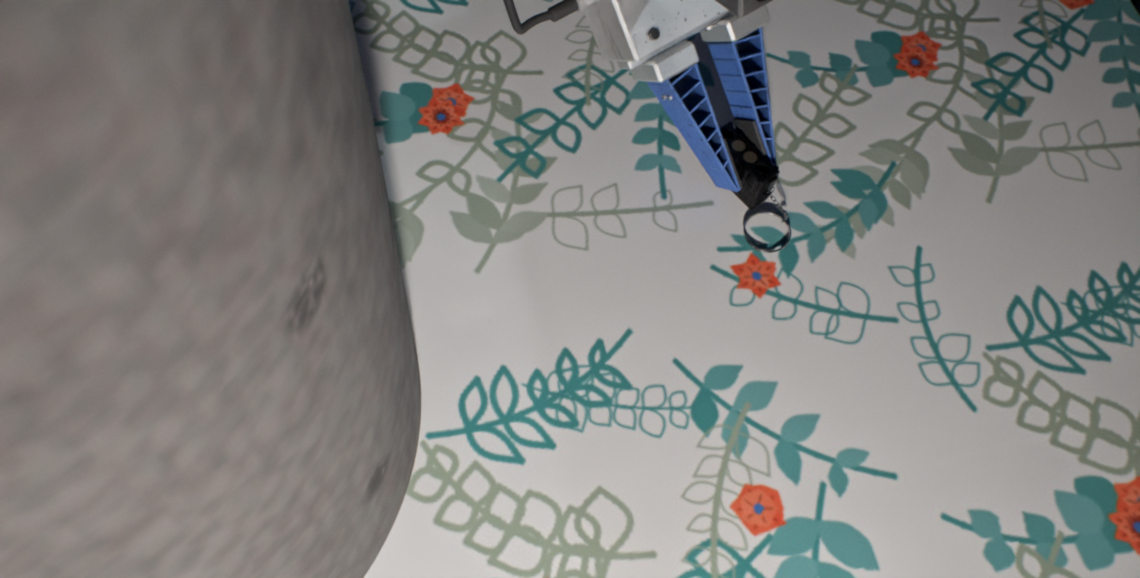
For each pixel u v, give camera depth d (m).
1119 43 0.641
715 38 0.527
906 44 0.630
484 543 0.460
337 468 0.338
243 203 0.204
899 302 0.539
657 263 0.540
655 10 0.486
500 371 0.503
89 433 0.199
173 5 0.159
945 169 0.585
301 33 0.212
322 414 0.301
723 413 0.500
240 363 0.234
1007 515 0.485
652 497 0.476
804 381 0.512
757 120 0.537
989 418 0.510
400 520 0.463
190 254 0.194
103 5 0.144
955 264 0.553
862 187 0.575
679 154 0.577
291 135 0.217
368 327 0.320
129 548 0.244
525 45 0.609
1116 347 0.535
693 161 0.575
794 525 0.475
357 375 0.322
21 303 0.161
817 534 0.474
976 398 0.514
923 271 0.550
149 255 0.182
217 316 0.214
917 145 0.592
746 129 0.548
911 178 0.580
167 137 0.171
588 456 0.484
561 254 0.539
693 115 0.537
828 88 0.609
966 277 0.550
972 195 0.577
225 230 0.202
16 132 0.141
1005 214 0.572
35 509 0.203
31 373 0.174
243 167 0.199
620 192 0.561
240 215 0.205
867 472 0.491
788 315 0.530
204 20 0.169
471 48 0.604
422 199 0.549
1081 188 0.584
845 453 0.495
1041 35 0.641
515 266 0.533
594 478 0.479
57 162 0.151
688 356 0.514
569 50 0.609
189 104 0.173
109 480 0.216
